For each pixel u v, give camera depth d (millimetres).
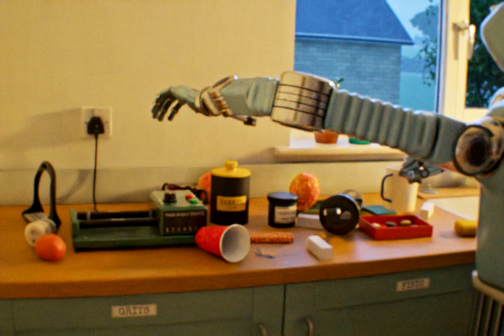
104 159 1827
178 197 1523
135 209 1770
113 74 1791
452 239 1573
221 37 1864
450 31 2280
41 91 1738
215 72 1878
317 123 1054
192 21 1830
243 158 1952
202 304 1317
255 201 1915
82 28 1740
